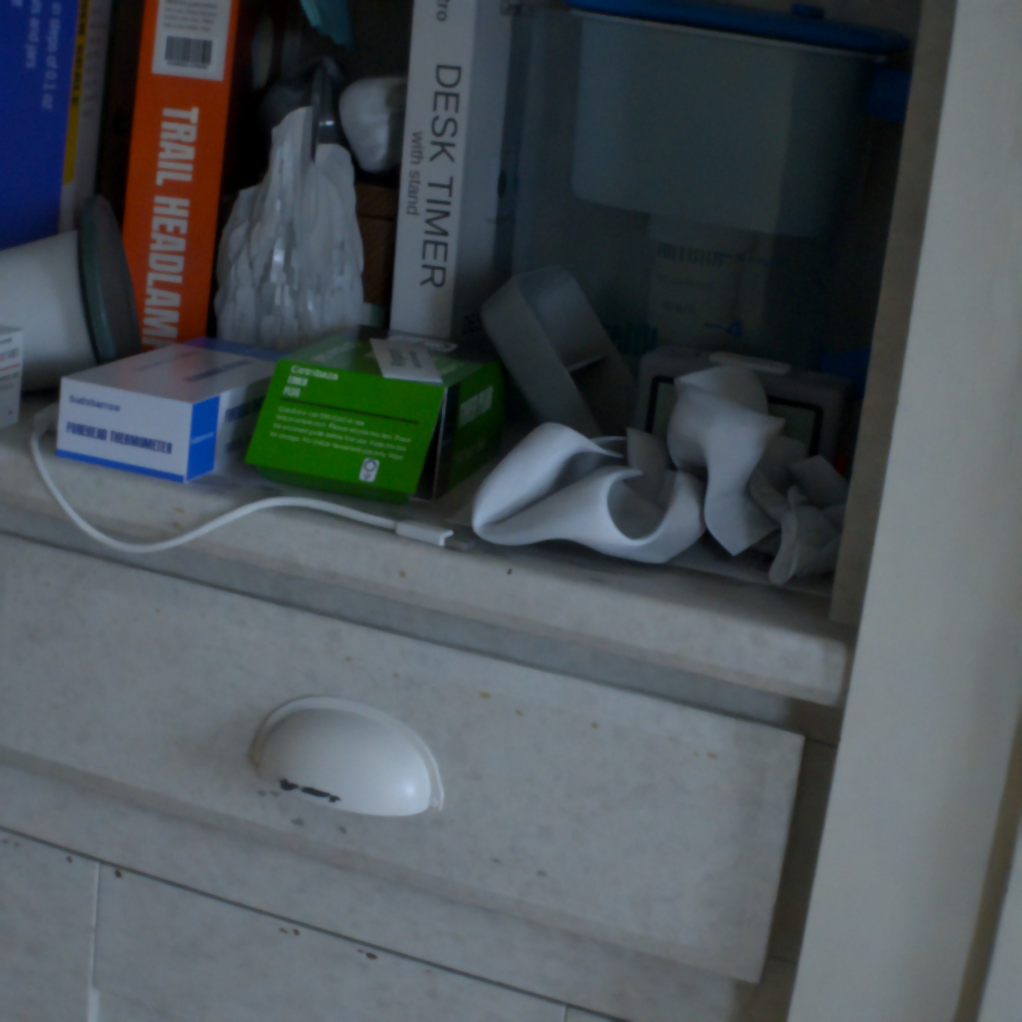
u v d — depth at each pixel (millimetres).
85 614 1018
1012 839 851
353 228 1141
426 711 958
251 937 1041
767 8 1181
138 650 1010
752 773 905
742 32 1076
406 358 1040
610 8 1092
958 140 807
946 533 838
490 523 941
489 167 1164
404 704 961
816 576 960
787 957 936
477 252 1167
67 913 1082
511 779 948
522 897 957
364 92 1161
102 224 1093
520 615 920
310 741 961
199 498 971
